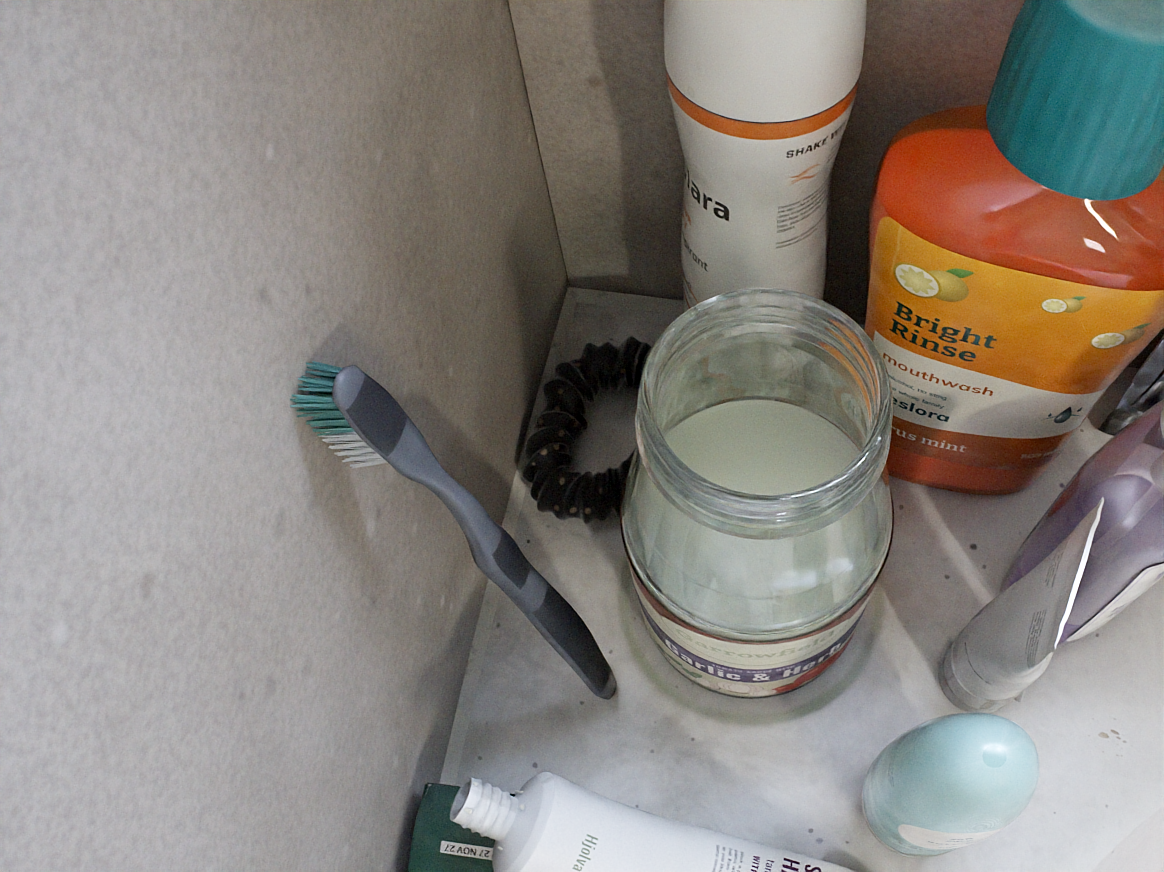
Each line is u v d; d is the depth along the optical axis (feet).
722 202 0.892
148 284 0.462
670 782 1.101
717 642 0.917
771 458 0.974
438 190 0.839
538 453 1.180
